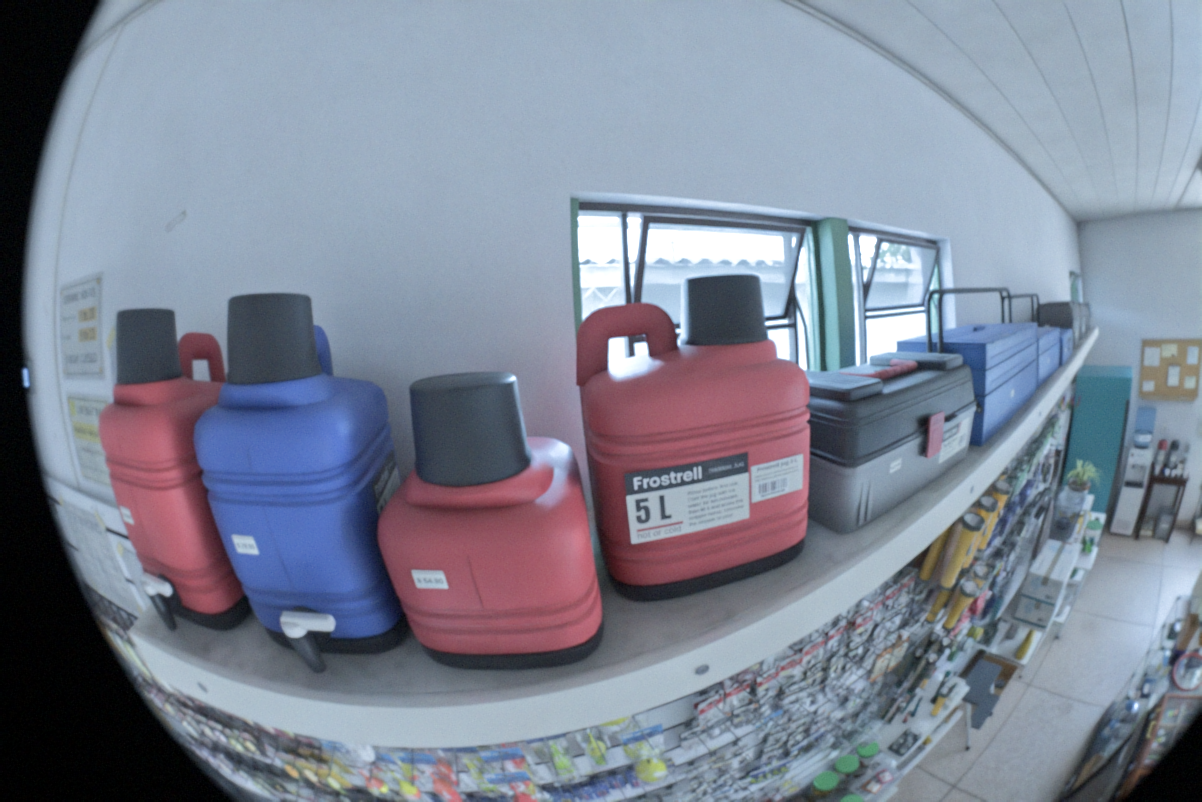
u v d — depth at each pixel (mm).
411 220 436
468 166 469
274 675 101
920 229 944
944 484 460
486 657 204
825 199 764
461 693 175
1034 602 1370
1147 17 294
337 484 200
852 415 396
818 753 809
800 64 758
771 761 683
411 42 417
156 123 177
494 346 485
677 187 611
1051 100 950
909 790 781
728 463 330
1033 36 656
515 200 500
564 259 530
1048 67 766
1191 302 1573
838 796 740
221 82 253
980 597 1214
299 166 353
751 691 637
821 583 316
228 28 233
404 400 427
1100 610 1287
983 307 1158
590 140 548
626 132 573
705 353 366
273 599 143
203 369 273
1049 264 1844
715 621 282
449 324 459
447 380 262
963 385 505
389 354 421
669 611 300
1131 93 653
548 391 516
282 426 178
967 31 747
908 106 973
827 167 773
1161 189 1363
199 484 146
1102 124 960
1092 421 2120
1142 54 438
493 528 219
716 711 573
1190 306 1588
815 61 784
